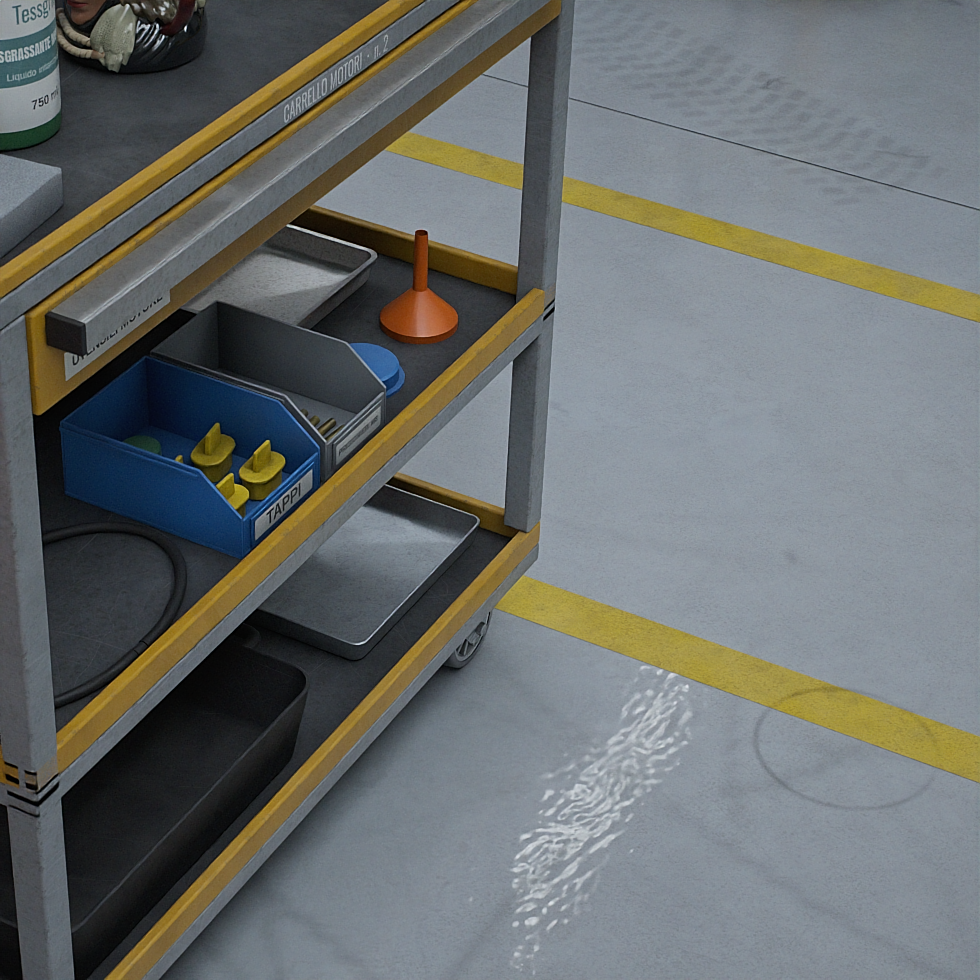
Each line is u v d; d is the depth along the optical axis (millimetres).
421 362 2344
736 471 3004
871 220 3534
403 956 2325
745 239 3473
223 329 2287
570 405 3108
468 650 2678
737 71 3916
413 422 2231
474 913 2375
